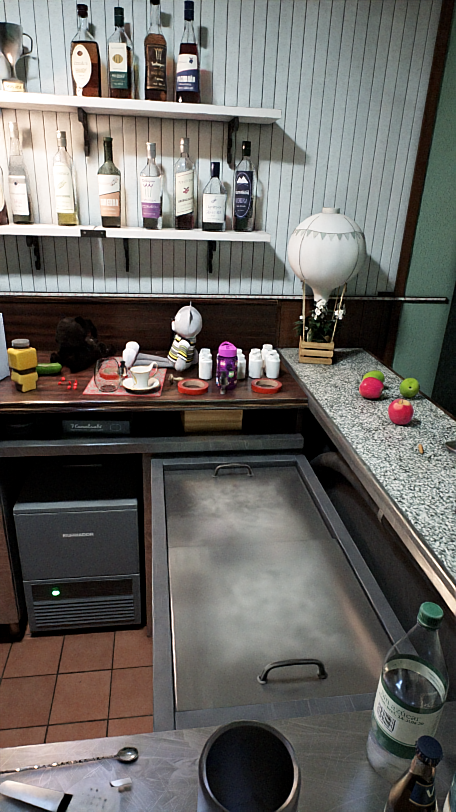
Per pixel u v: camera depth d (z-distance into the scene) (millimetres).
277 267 2136
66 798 752
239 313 2171
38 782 782
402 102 1952
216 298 2141
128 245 2024
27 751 824
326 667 1021
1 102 1649
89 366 1965
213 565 1282
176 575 1244
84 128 1808
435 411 1678
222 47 1806
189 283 2114
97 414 1892
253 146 1944
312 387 1837
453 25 1874
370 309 2263
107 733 1728
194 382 1820
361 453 1389
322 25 1820
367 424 1563
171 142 1902
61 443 1712
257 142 1940
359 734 871
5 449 1681
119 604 2050
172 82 1827
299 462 1769
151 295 2096
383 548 1432
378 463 1341
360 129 1970
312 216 1909
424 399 1772
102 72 1788
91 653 2016
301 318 2062
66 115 1824
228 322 2180
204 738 854
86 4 1708
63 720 1762
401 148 2017
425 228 2154
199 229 1994
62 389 1739
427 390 2464
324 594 1205
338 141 1976
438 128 2006
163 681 971
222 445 1783
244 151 1870
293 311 2220
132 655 2015
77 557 1936
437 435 1511
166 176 1944
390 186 2068
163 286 2105
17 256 1986
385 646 1074
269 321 2202
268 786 702
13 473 1925
